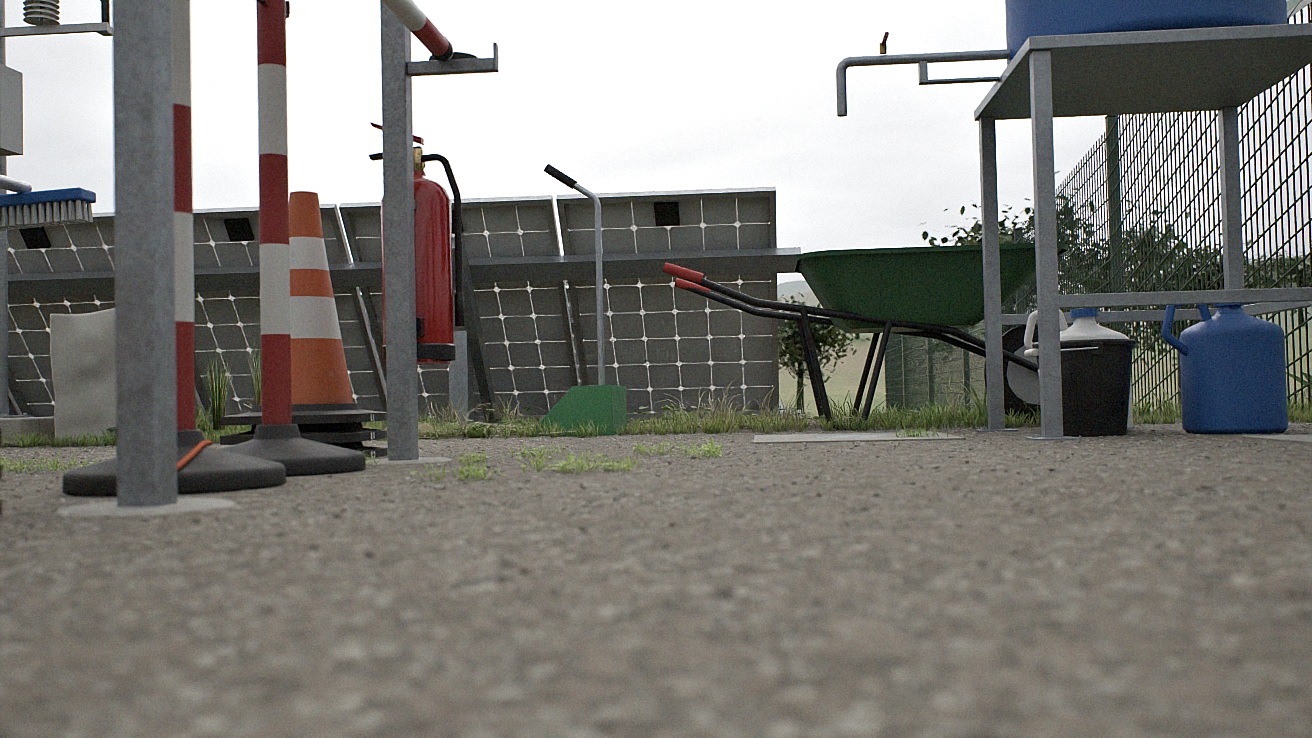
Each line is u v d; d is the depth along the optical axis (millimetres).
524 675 499
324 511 1300
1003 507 1169
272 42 2099
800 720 420
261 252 2094
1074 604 634
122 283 1386
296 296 2560
